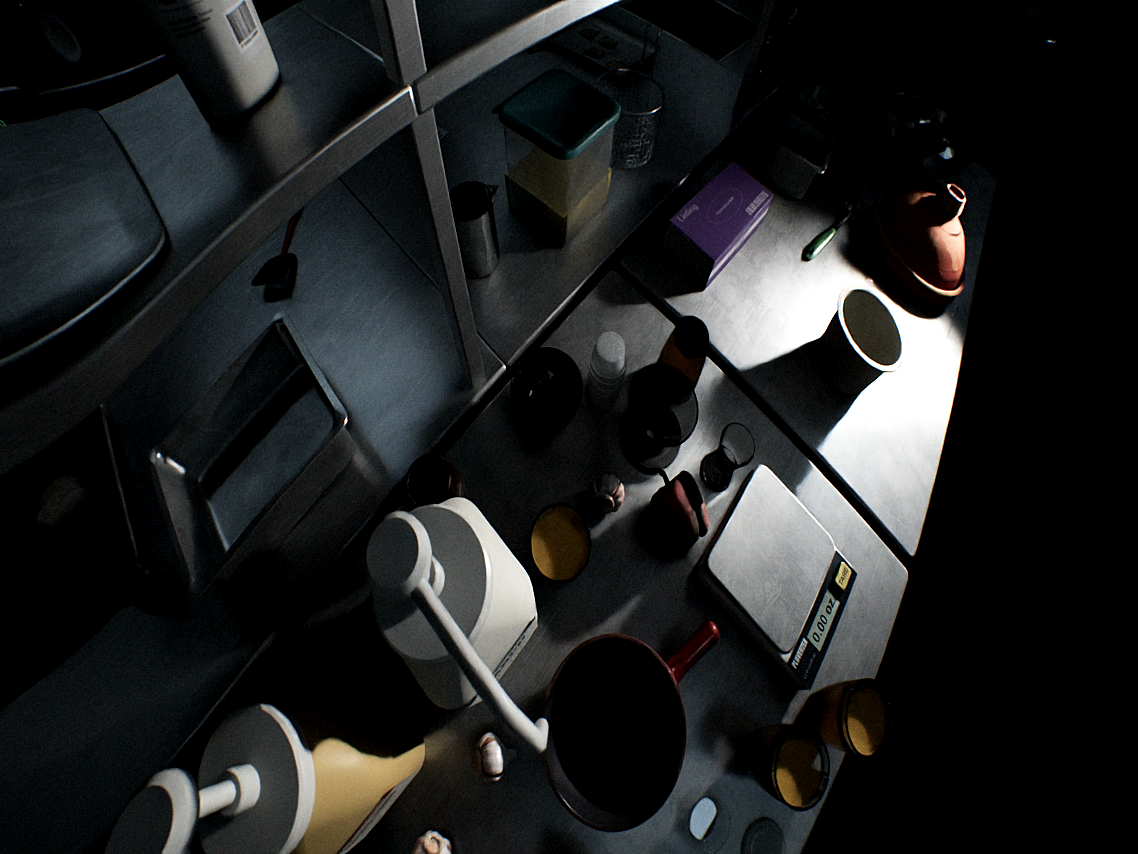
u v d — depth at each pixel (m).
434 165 0.396
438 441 0.674
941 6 1.597
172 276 0.243
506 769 0.506
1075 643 1.380
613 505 0.604
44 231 0.246
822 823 1.171
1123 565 1.327
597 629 0.575
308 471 0.568
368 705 0.418
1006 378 1.888
